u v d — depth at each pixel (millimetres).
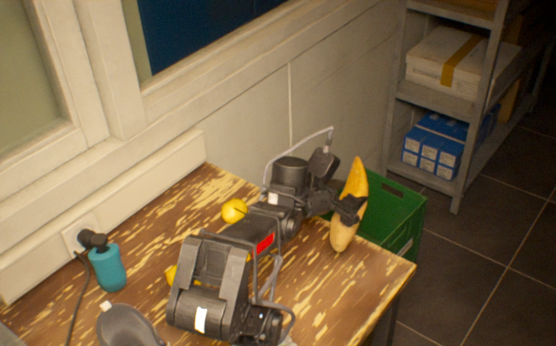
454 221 2516
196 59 1453
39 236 1177
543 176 2739
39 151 1164
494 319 2119
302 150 2023
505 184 2700
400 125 2735
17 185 1153
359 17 1981
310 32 1738
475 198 2628
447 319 2123
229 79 1506
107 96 1219
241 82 1553
